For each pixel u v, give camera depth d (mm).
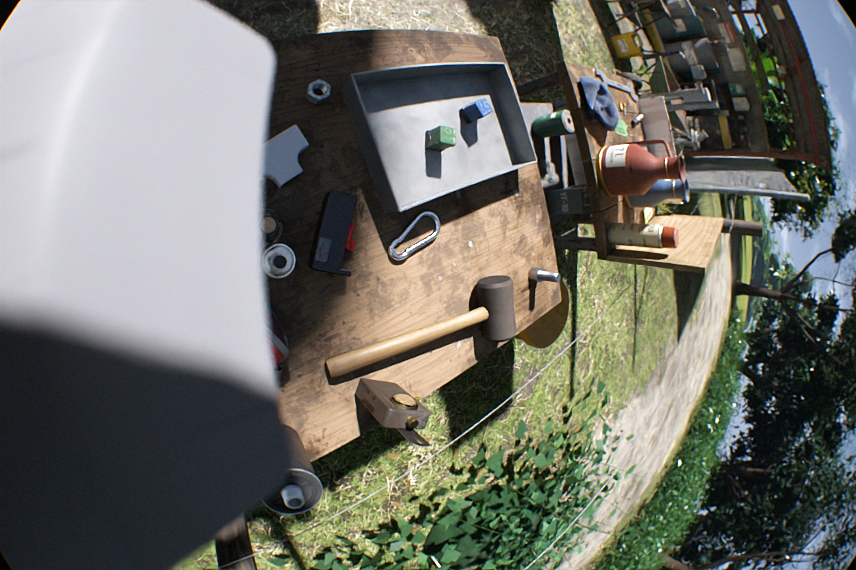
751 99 2715
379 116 410
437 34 433
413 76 419
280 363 351
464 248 530
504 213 568
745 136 3200
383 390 435
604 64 2225
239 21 808
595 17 2141
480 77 491
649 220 995
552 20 1772
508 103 504
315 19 981
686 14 1579
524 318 640
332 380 438
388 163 431
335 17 1024
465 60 472
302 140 346
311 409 426
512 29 1567
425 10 1239
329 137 382
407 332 477
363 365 433
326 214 373
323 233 375
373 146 378
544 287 662
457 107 476
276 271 327
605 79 727
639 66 2771
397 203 399
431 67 396
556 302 696
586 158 730
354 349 435
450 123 474
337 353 437
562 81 664
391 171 436
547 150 1183
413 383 516
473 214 529
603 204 771
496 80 493
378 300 460
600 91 644
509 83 476
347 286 432
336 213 380
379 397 400
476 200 529
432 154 467
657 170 618
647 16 2878
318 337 419
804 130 1778
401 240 456
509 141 548
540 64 1739
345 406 455
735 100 2905
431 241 493
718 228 730
